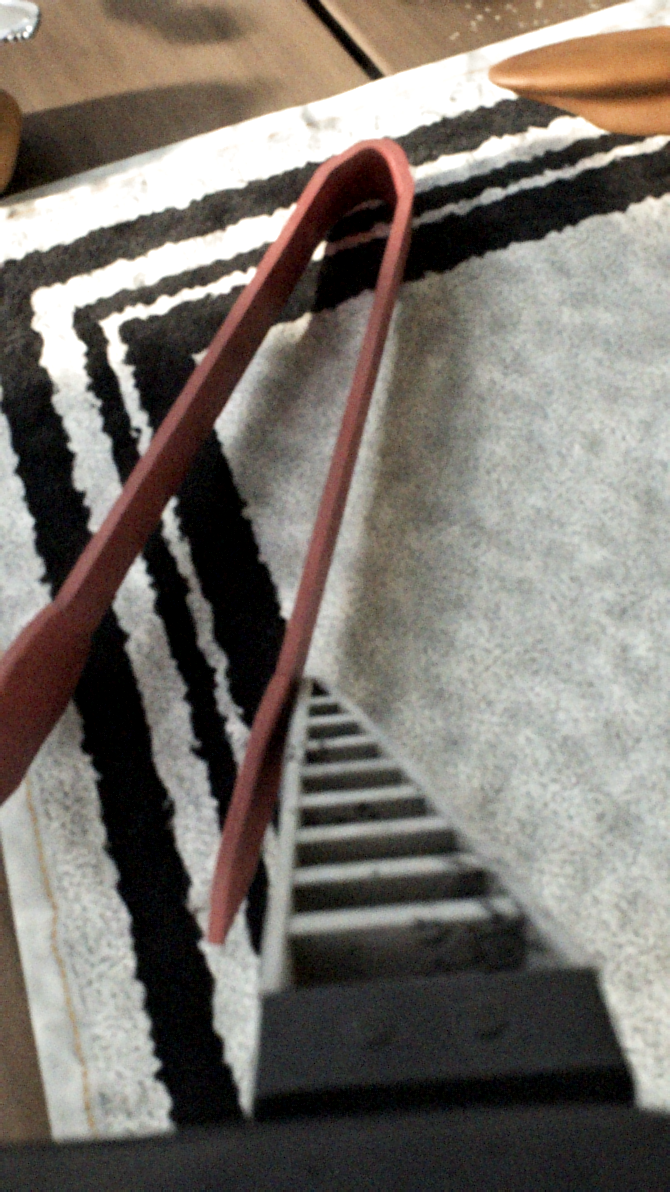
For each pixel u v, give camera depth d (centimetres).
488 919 9.7
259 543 20.5
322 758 14.4
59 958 17.4
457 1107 7.8
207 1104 16.3
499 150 24.3
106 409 22.1
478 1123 6.7
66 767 18.8
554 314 22.3
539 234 23.1
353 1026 8.2
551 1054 7.8
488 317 22.4
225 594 20.1
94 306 23.4
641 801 17.7
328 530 17.9
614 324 22.1
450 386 21.7
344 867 10.9
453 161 24.3
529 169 24.0
